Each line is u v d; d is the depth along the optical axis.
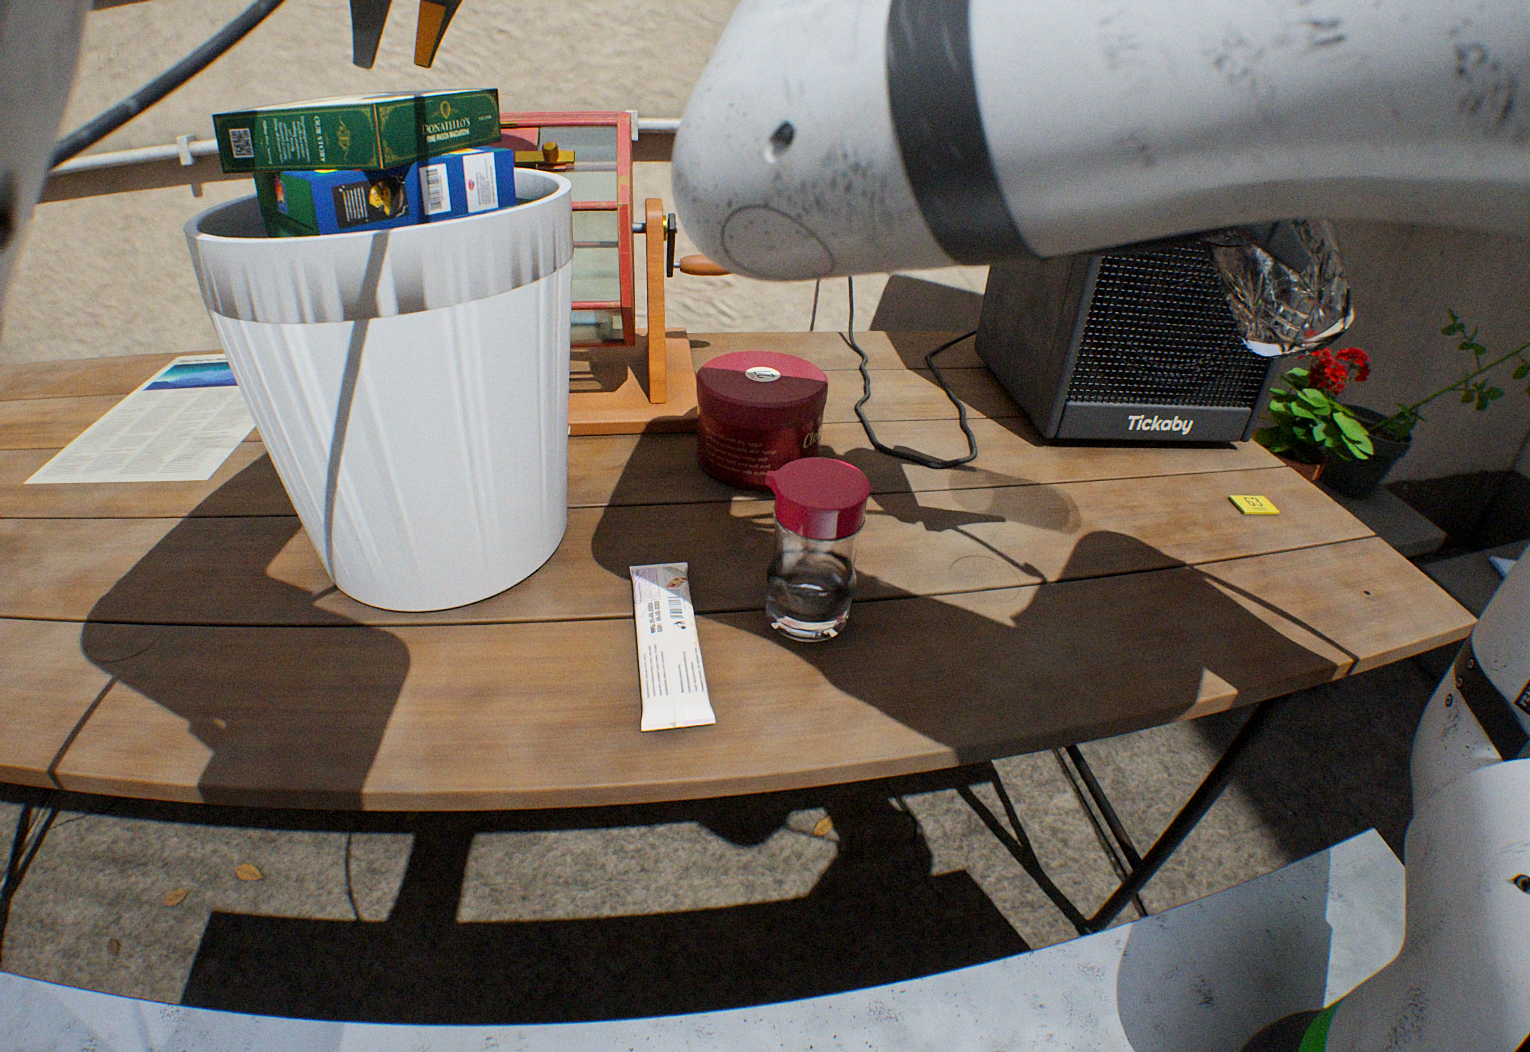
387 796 0.350
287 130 0.345
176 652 0.415
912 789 1.137
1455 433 1.476
